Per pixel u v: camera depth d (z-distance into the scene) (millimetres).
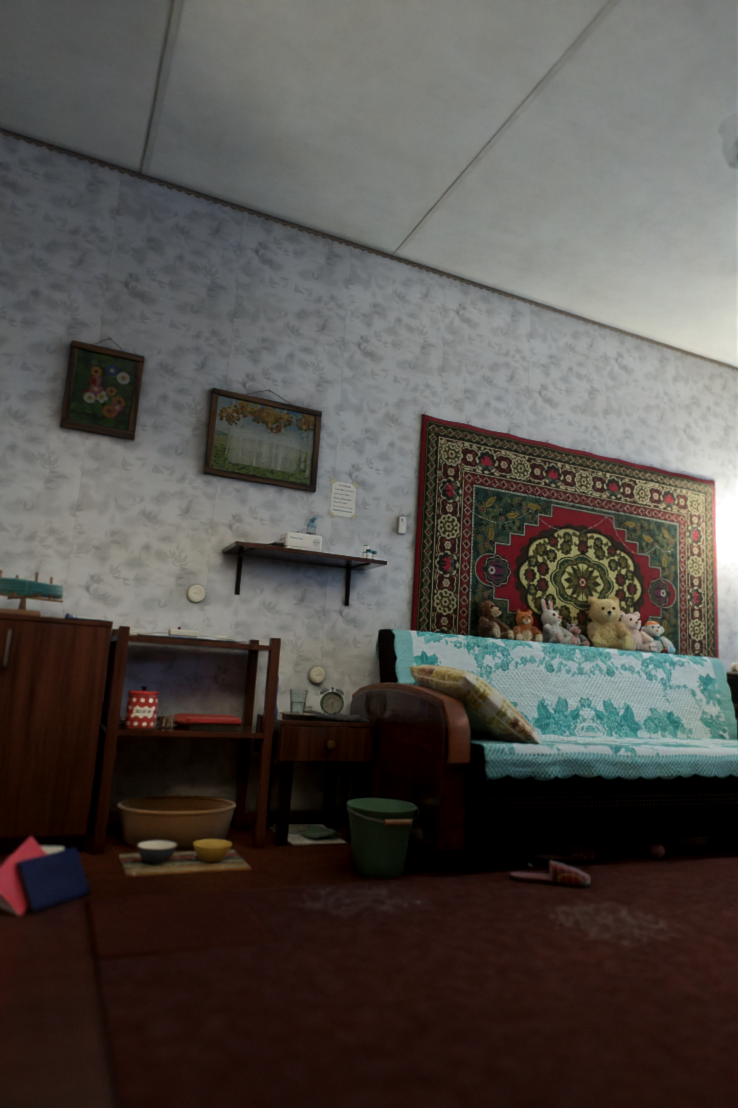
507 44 2351
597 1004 1443
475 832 2374
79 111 2750
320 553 2942
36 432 2773
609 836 2599
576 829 2543
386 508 3369
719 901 2222
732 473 4402
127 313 2978
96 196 2986
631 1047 1277
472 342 3702
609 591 3859
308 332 3316
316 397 3291
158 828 2458
